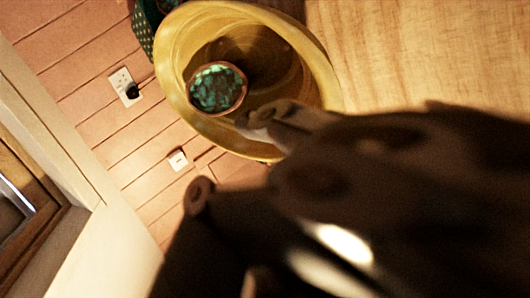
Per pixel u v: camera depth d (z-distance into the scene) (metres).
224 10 0.187
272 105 0.062
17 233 0.460
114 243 0.489
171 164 0.582
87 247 0.424
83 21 0.474
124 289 0.470
